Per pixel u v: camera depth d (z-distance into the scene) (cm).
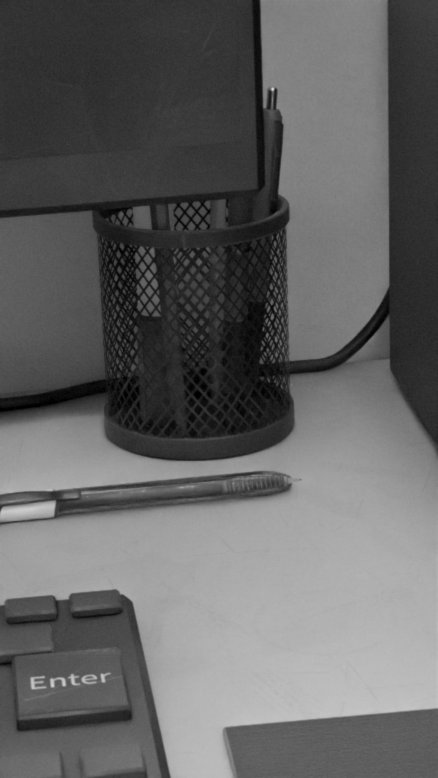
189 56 72.8
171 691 62.2
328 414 85.6
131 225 89.0
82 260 89.1
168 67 72.8
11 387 90.5
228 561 71.4
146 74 72.7
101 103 72.7
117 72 72.5
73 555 72.4
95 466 80.8
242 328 79.6
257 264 79.3
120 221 84.2
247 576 70.1
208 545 72.8
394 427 83.8
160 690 62.3
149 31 72.2
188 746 58.9
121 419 85.1
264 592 68.8
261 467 80.0
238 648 64.9
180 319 87.1
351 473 79.0
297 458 80.8
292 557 71.5
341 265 91.3
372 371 90.8
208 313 91.0
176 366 79.7
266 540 73.1
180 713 60.9
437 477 78.3
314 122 88.9
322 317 92.0
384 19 87.9
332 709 60.7
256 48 73.4
